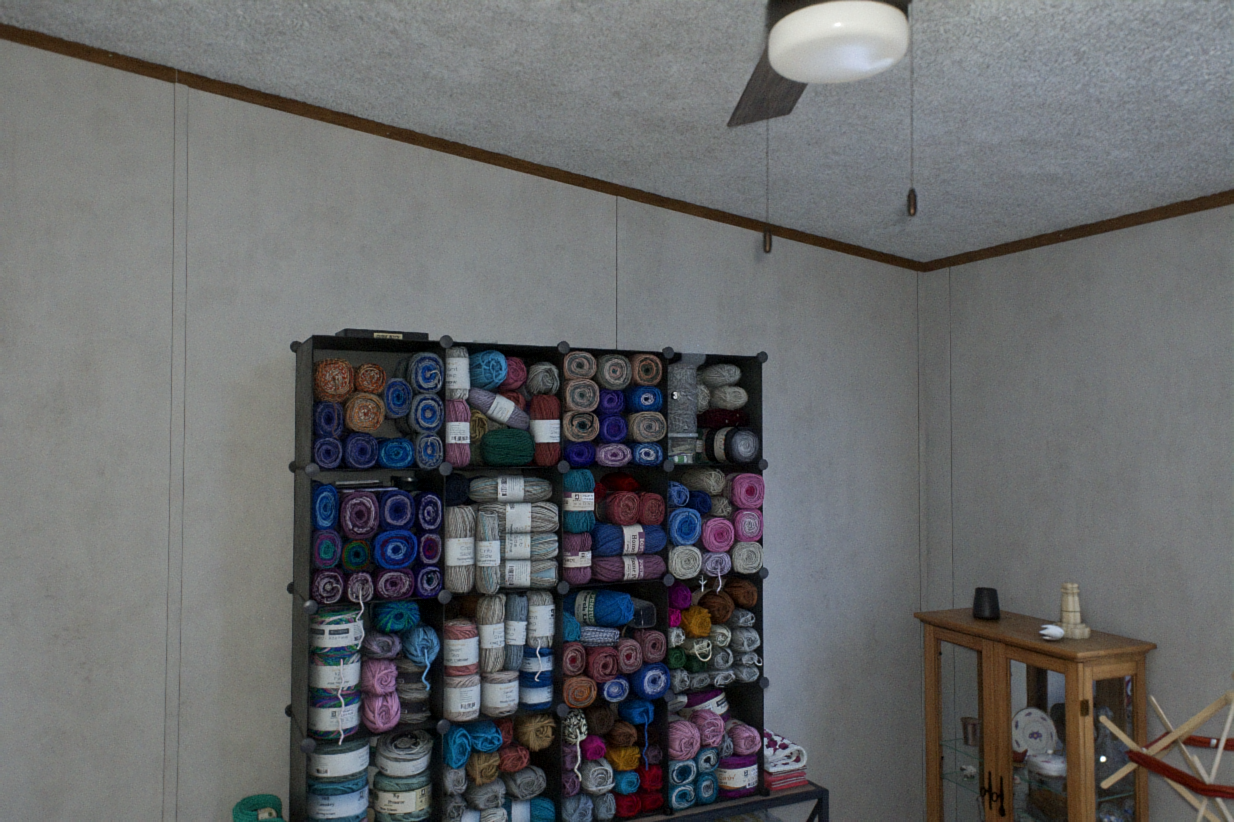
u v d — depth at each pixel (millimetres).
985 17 1721
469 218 2665
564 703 2351
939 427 3337
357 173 2531
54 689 2196
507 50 2042
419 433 2234
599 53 2014
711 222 3022
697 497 2556
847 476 3239
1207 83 1893
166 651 2298
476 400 2320
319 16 1974
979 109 2107
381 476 2459
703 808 2510
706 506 2557
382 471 2461
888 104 2124
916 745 3341
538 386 2359
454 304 2639
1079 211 2706
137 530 2278
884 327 3330
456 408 2270
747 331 3073
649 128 2398
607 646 2447
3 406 2166
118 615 2256
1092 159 2329
